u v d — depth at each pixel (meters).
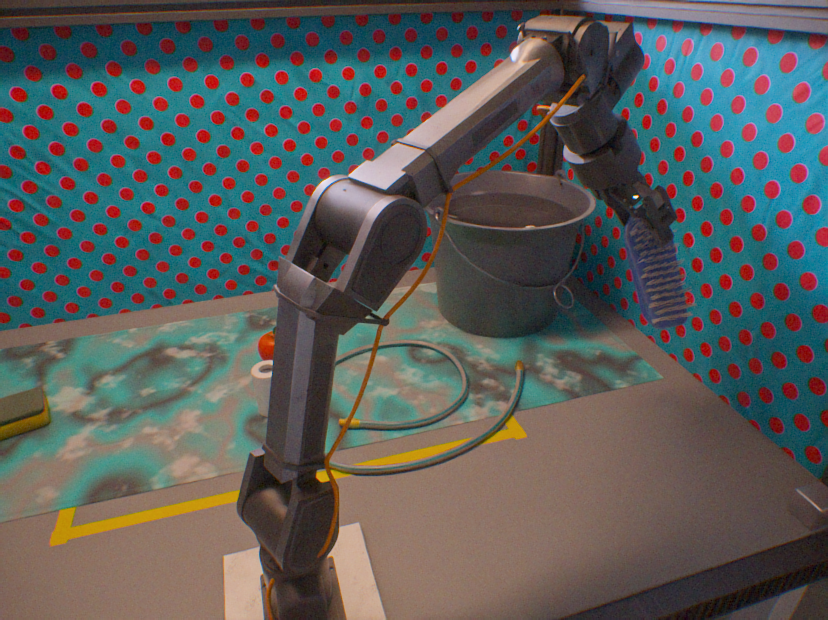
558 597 0.611
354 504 0.723
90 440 0.825
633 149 0.628
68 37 0.902
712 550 0.658
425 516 0.706
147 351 1.023
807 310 0.725
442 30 1.066
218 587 0.625
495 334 1.042
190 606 0.606
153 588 0.624
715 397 0.896
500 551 0.661
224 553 0.662
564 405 0.885
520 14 1.093
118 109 0.971
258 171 1.091
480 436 0.813
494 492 0.738
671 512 0.706
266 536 0.506
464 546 0.668
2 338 1.067
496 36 1.100
